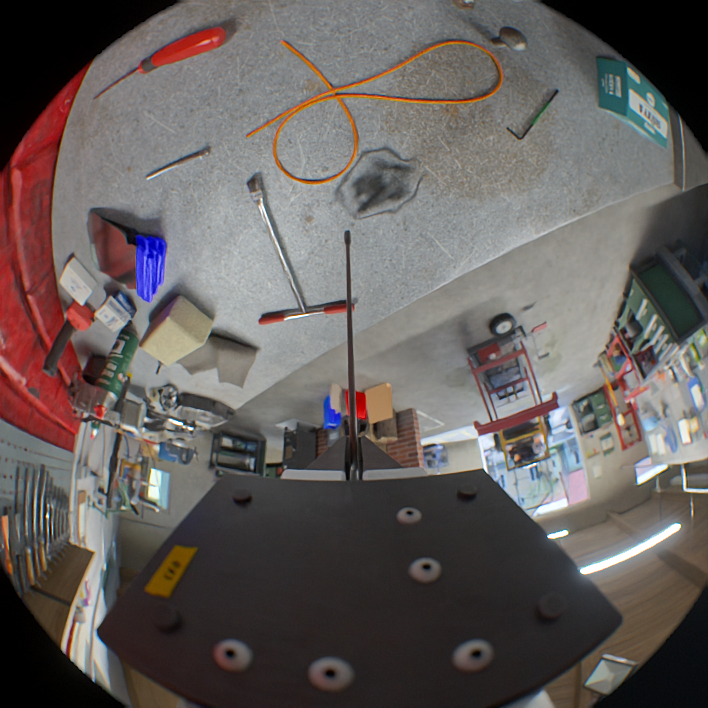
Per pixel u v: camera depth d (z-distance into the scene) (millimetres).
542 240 1046
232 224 238
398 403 3136
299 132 153
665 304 692
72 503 379
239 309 370
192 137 124
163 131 100
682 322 542
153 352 352
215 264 285
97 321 313
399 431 3286
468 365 2355
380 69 93
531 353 2192
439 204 234
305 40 55
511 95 90
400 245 290
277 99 114
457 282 1411
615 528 1875
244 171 180
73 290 202
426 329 1830
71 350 370
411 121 146
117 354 325
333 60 82
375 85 110
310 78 99
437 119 140
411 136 162
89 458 687
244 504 54
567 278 1270
